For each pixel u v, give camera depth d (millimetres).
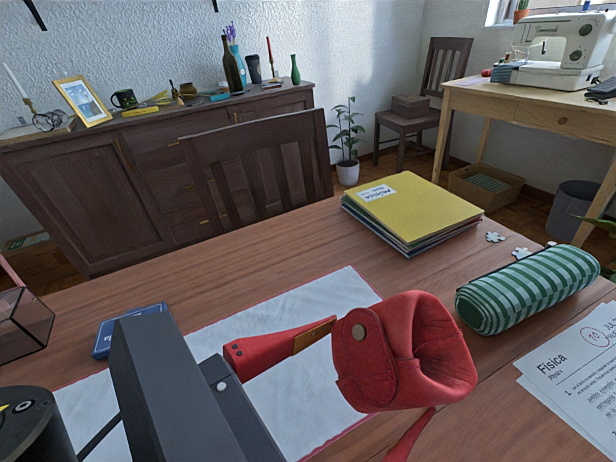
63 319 507
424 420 194
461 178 2156
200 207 1780
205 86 1862
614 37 1403
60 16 1436
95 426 359
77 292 558
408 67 2452
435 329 223
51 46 1473
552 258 426
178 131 1518
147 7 1558
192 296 520
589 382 344
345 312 459
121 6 1513
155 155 1526
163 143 1515
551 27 1323
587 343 381
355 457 309
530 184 1992
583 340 385
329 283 511
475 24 1953
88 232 1570
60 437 104
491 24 1917
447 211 589
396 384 201
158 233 1752
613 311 414
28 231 1828
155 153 1521
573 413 321
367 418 337
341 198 690
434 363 214
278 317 464
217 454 103
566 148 1734
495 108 1511
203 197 807
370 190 688
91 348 453
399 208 615
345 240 605
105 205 1540
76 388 401
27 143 1268
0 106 1499
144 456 106
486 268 504
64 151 1349
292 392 368
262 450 155
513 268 422
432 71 2275
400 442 179
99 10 1485
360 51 2199
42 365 437
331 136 2455
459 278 492
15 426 96
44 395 109
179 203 1710
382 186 697
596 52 1241
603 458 289
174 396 116
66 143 1338
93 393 393
